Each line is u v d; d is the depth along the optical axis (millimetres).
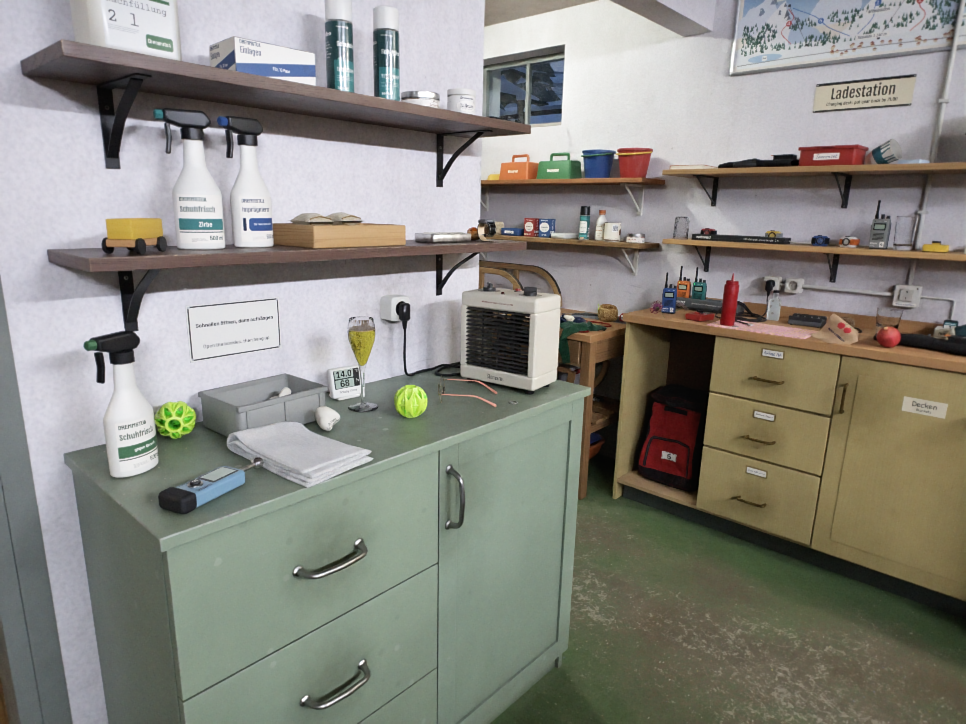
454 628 1421
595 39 3135
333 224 1355
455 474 1291
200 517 926
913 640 2033
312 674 1130
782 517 2439
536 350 1539
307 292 1473
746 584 2319
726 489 2574
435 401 1506
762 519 2493
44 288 1084
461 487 1286
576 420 1656
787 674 1869
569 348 2846
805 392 2307
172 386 1278
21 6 994
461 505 1293
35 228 1059
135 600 1024
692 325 2542
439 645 1391
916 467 2107
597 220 3182
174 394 1284
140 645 1047
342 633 1167
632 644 1982
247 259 1117
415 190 1662
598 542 2588
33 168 1043
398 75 1371
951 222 2303
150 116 1159
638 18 2970
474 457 1365
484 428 1353
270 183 1357
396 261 1657
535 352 1537
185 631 930
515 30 3446
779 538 2530
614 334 2909
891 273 2454
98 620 1214
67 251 1040
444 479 1304
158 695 1023
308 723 1144
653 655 1935
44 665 1189
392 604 1254
